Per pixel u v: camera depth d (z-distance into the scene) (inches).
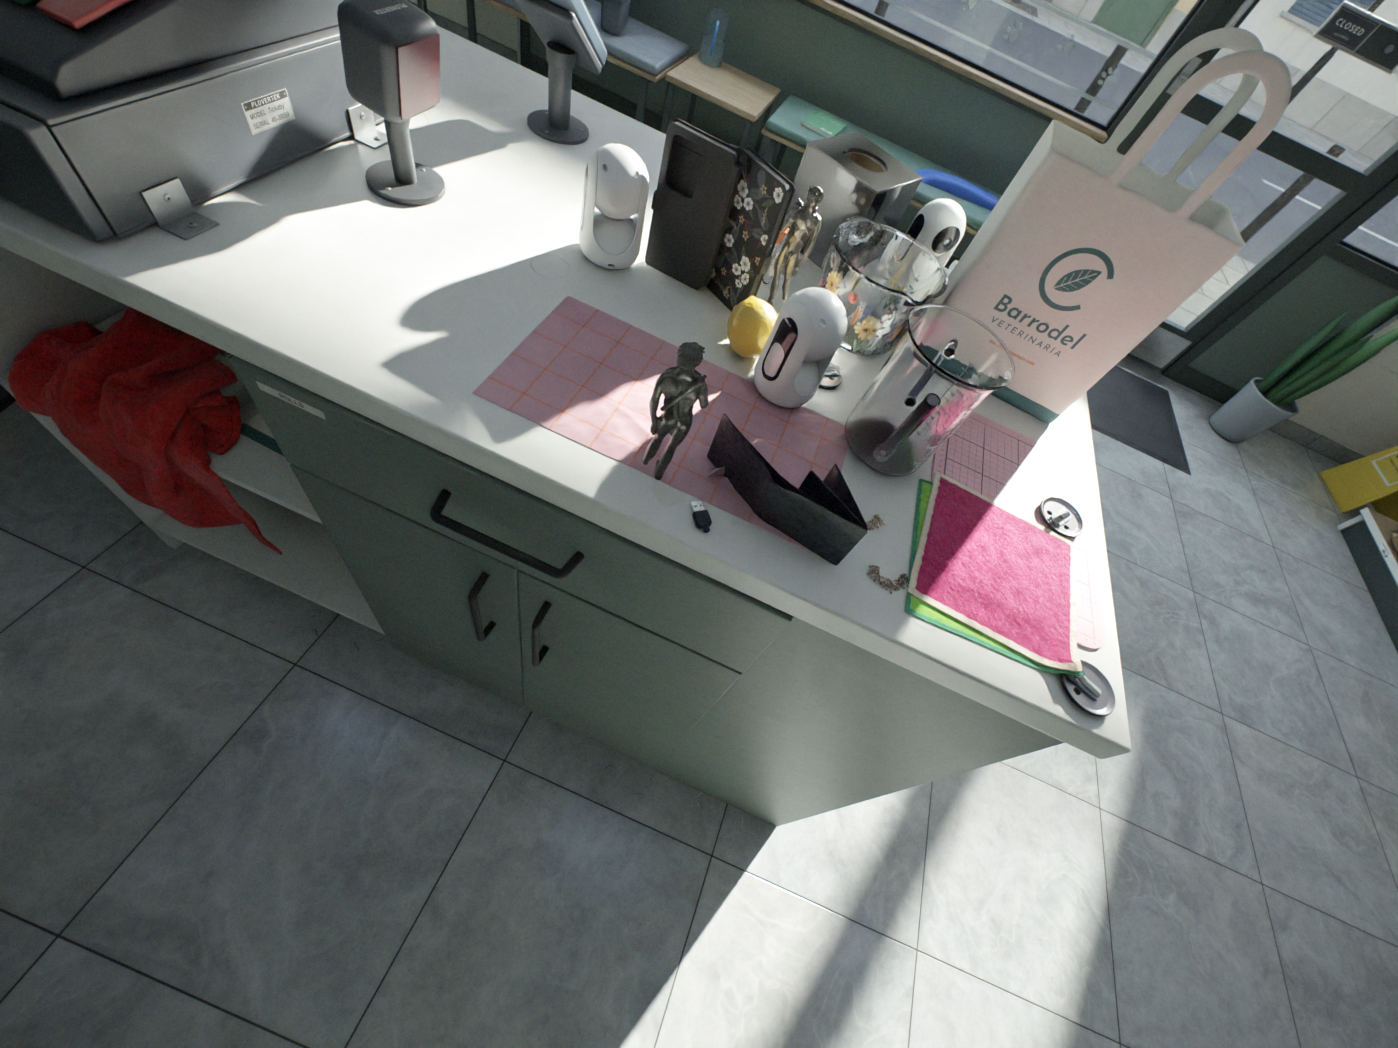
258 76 23.09
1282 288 101.89
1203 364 115.50
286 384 21.67
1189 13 82.30
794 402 25.38
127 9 19.21
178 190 22.05
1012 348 29.13
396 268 24.36
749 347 25.96
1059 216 24.41
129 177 20.47
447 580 31.01
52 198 19.47
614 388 23.87
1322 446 117.67
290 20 23.77
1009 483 27.35
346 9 21.13
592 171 24.86
